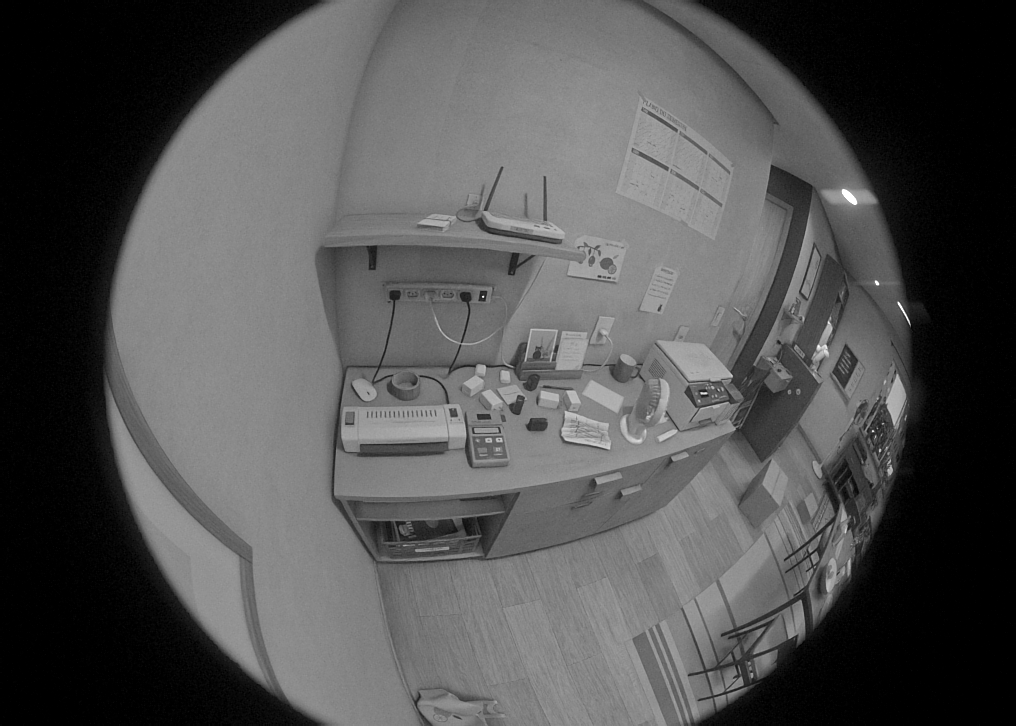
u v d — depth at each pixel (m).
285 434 0.405
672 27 0.313
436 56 0.439
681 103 0.612
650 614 1.026
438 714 0.440
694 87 0.547
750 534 1.420
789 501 1.652
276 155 0.229
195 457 0.133
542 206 0.832
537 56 0.490
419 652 0.766
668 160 0.780
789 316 1.685
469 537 1.040
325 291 0.693
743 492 1.770
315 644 0.208
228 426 0.214
